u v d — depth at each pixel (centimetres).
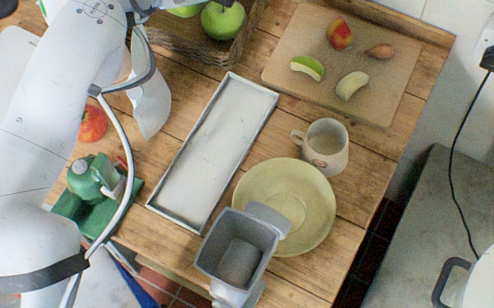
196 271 108.9
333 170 113.4
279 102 122.0
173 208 113.4
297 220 111.7
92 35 73.0
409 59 123.0
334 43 123.3
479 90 124.2
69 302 68.5
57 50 71.3
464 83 135.5
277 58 123.7
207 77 124.6
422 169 161.9
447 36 122.0
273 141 118.6
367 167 116.1
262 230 88.9
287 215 112.1
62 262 66.3
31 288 64.7
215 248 89.9
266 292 107.2
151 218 113.0
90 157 109.6
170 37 121.6
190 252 110.3
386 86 120.6
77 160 106.5
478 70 129.6
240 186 110.6
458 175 157.6
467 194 155.5
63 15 73.5
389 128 119.2
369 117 118.0
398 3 122.8
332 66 122.7
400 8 123.8
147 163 117.4
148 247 110.8
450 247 150.2
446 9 117.7
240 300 92.2
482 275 106.6
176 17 129.8
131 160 72.2
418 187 156.6
